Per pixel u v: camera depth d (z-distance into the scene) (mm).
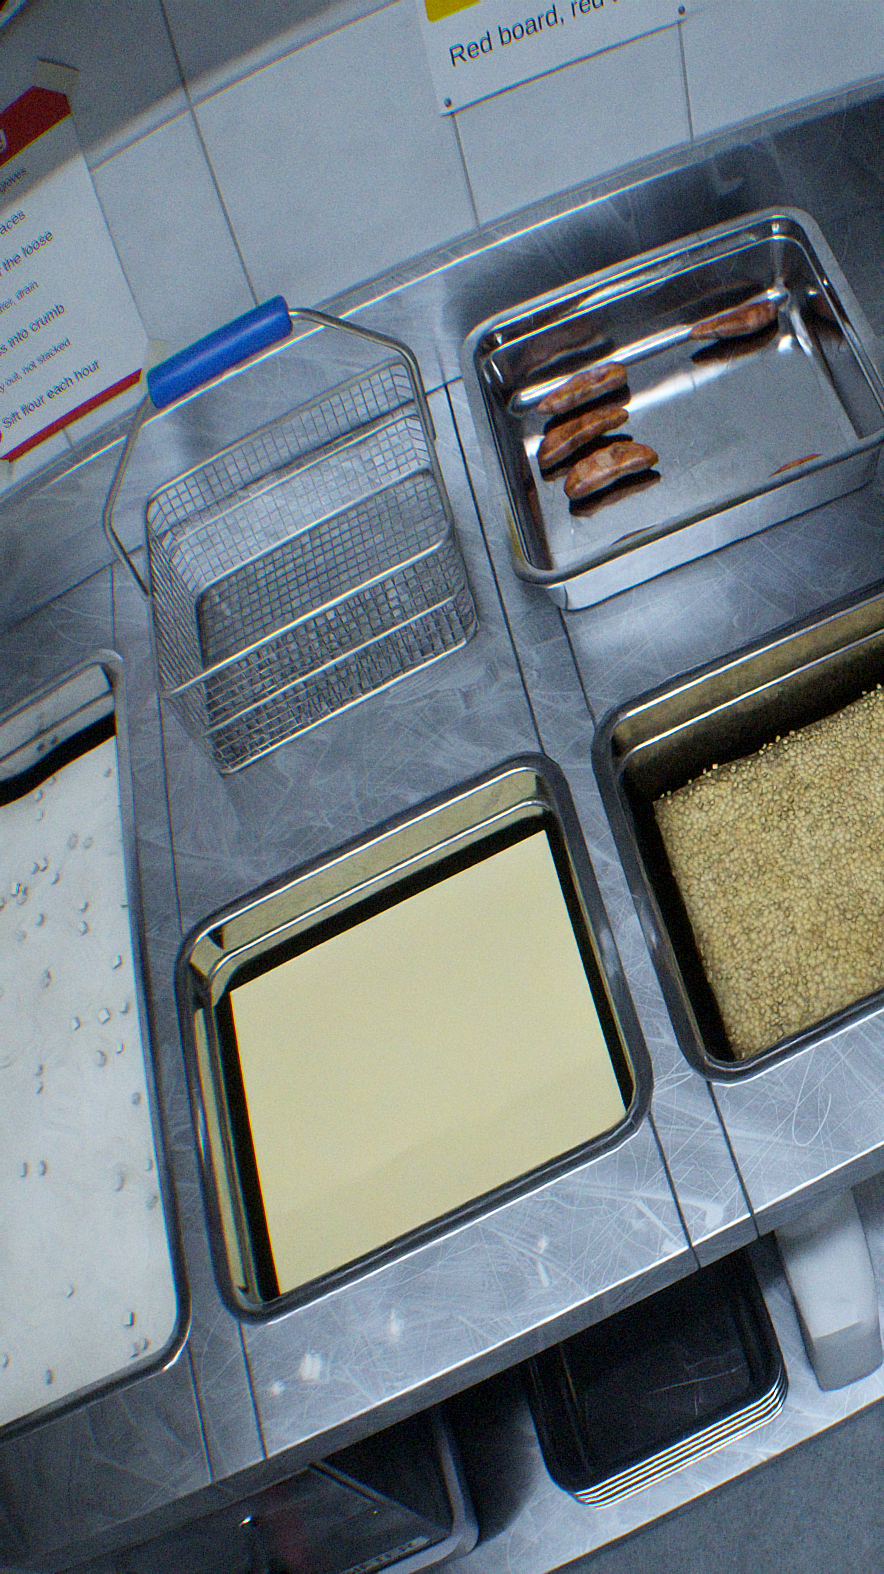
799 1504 1566
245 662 979
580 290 1048
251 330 786
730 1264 1391
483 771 925
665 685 952
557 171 1030
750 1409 1291
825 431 1057
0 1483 706
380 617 906
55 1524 699
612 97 1005
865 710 1010
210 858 904
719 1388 1375
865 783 984
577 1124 868
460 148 971
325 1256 830
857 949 931
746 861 965
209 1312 765
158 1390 742
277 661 978
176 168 849
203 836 912
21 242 800
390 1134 866
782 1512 1562
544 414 1065
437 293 1030
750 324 1095
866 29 1065
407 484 1050
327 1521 993
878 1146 811
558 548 1013
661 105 1032
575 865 892
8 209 773
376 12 854
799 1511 1563
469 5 884
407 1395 752
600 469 1023
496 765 927
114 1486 714
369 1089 880
